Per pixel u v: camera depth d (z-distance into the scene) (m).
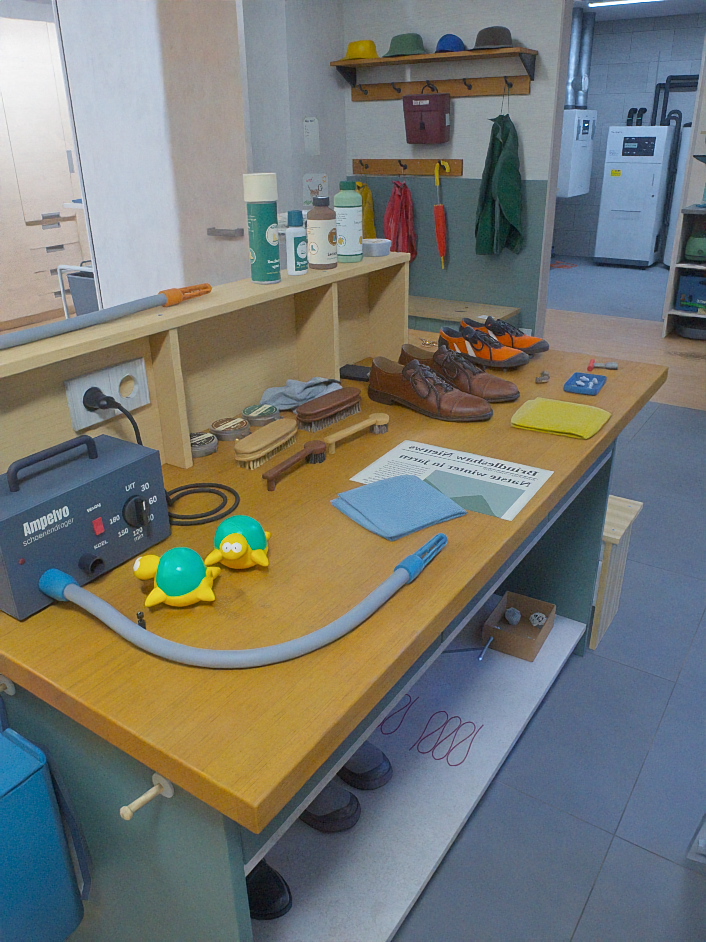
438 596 0.932
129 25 3.092
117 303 3.774
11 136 5.688
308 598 0.933
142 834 0.904
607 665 2.154
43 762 0.883
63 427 1.125
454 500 1.170
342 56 4.421
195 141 3.134
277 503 1.173
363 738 1.027
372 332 1.885
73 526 0.924
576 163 7.661
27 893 0.900
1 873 0.858
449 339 1.834
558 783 1.768
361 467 1.293
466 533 1.075
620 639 2.262
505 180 4.018
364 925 1.335
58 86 5.911
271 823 0.858
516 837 1.634
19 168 5.802
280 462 1.318
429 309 4.395
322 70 4.301
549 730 1.925
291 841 1.499
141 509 0.986
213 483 1.229
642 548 2.748
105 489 0.954
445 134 4.160
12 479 0.899
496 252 4.157
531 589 2.206
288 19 3.974
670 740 1.883
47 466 0.975
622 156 7.751
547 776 1.788
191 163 3.189
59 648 0.849
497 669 1.969
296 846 1.488
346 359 1.833
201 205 3.245
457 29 4.006
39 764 0.869
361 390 1.675
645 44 7.807
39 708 0.942
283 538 1.072
